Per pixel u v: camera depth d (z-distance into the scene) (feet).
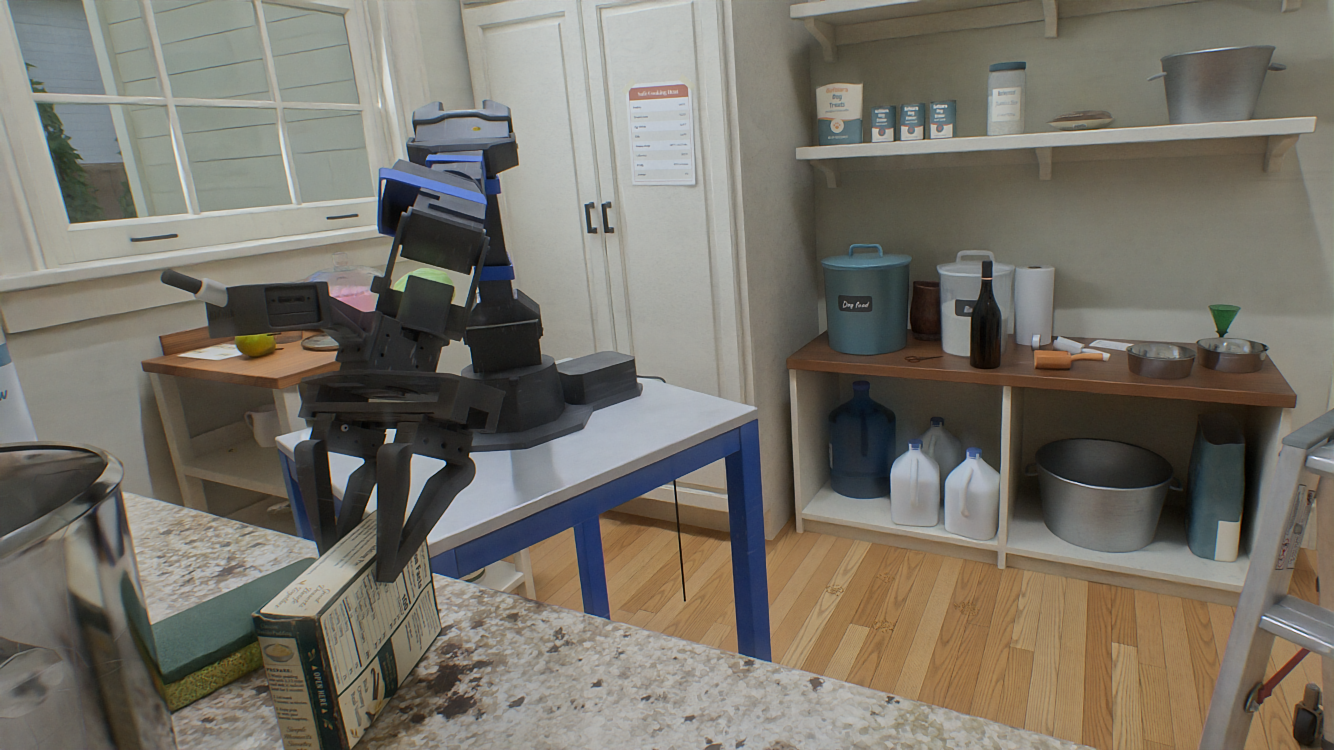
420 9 7.206
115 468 1.052
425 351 1.505
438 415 1.337
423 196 1.631
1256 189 6.632
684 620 6.570
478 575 6.548
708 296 7.068
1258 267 6.770
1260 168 6.581
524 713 1.356
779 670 1.429
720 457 3.226
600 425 3.247
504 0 7.312
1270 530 3.495
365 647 1.317
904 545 7.521
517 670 1.473
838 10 6.843
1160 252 7.078
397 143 7.111
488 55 7.514
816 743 1.248
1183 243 6.978
